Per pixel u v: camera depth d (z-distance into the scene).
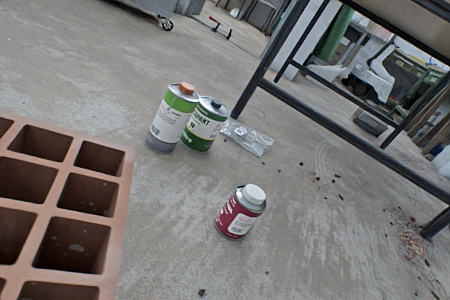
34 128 0.257
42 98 0.777
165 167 0.794
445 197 1.171
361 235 1.010
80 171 0.239
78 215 0.206
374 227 1.108
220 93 1.488
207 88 1.456
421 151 2.995
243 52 2.711
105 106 0.892
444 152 2.690
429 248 1.197
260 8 5.232
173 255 0.581
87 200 0.255
